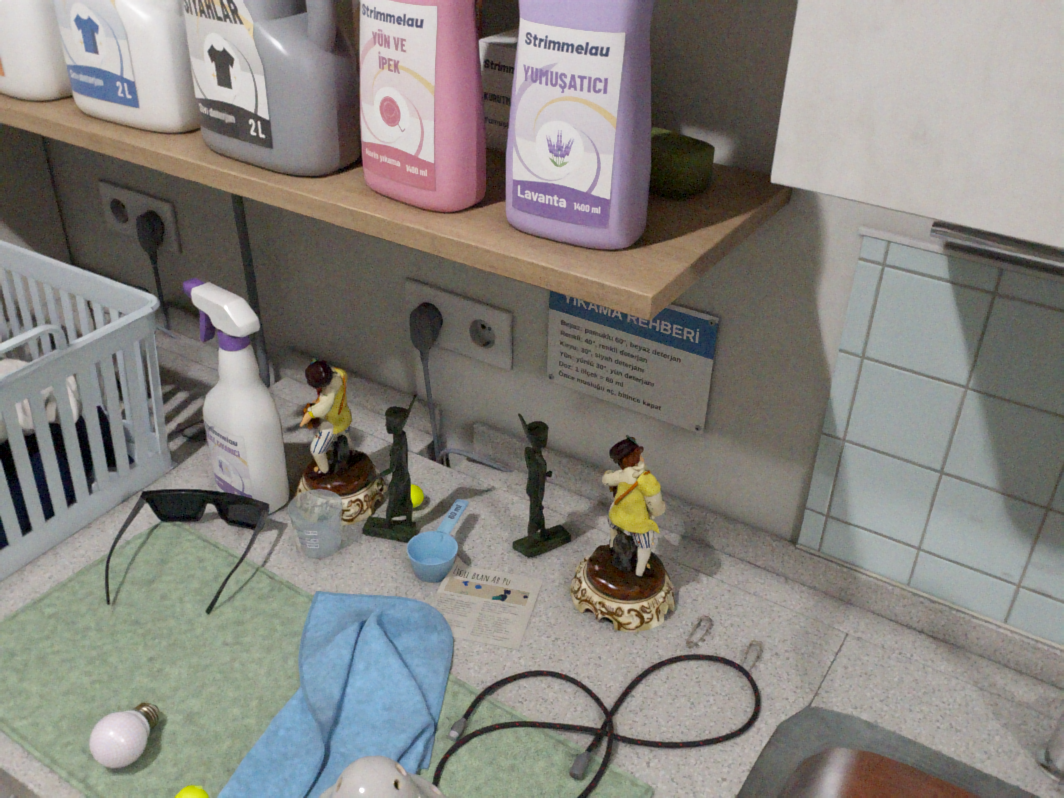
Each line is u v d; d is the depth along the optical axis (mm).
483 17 1084
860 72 593
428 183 868
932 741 993
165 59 996
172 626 1090
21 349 1413
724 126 993
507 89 983
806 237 999
